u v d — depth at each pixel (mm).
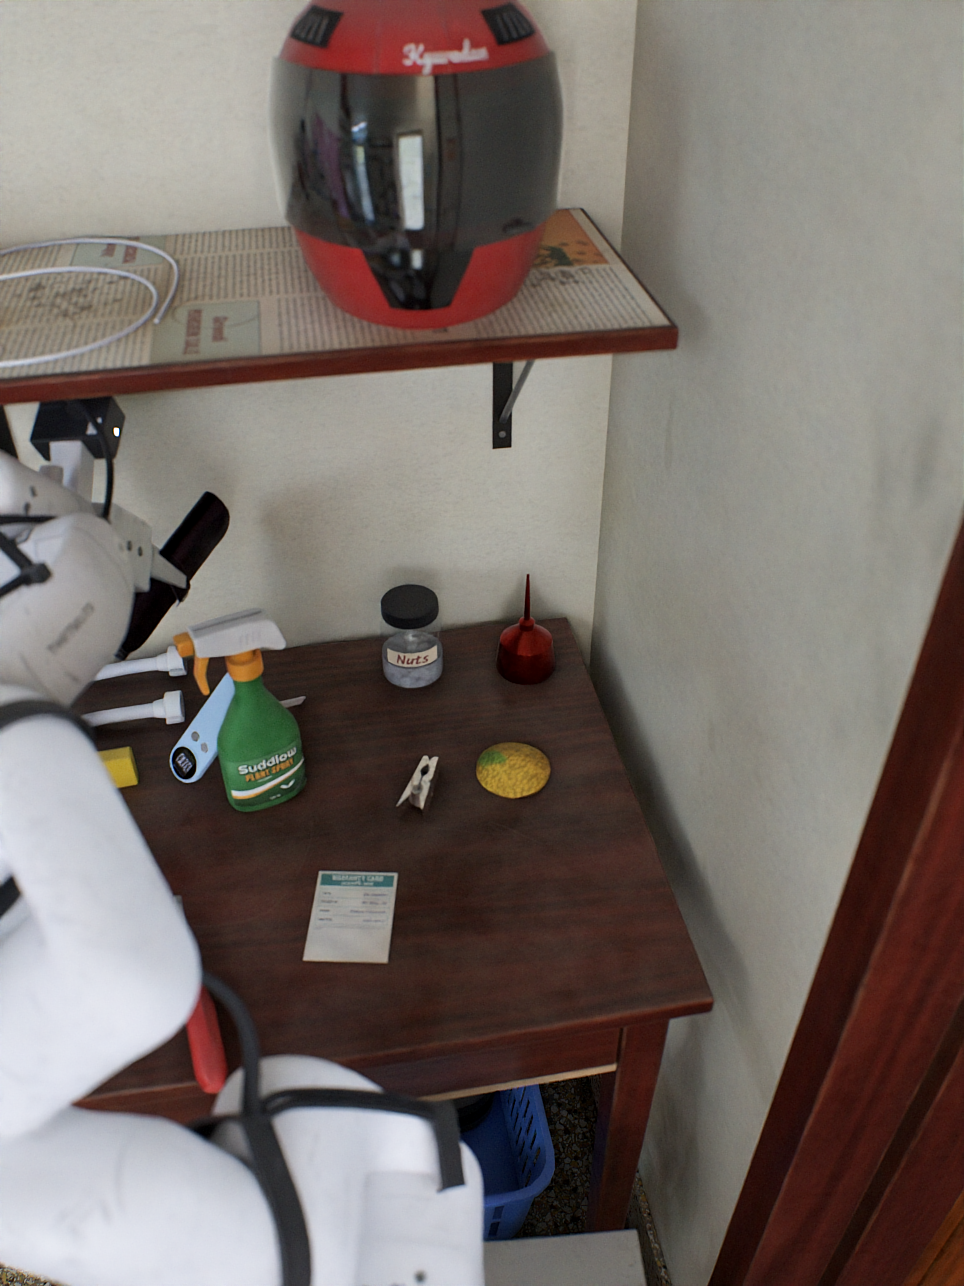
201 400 1121
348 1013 927
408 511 1248
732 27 769
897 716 658
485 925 998
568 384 1184
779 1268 1060
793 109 694
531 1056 991
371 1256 624
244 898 1021
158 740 1186
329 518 1235
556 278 915
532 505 1273
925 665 619
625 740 1302
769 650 841
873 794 701
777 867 873
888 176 594
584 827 1089
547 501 1273
